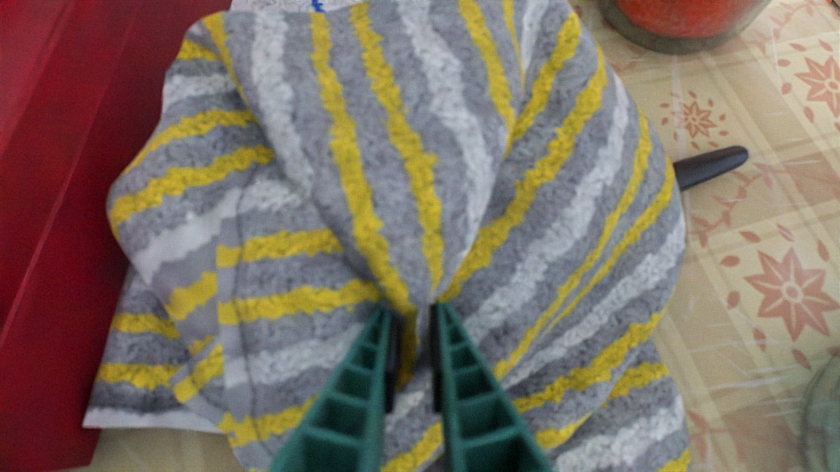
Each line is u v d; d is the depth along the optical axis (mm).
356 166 103
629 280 146
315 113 108
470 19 120
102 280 137
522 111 138
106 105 132
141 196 123
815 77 235
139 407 133
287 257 113
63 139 117
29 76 107
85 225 128
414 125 107
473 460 71
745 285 188
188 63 136
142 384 135
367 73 117
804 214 204
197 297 125
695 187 204
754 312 184
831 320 186
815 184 210
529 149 131
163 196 123
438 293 121
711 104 222
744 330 181
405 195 102
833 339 183
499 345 125
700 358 175
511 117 116
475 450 70
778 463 163
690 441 163
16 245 106
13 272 106
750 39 241
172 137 126
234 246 116
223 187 127
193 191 124
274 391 112
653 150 151
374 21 128
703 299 184
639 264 146
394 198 101
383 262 102
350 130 107
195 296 125
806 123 223
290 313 112
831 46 245
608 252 141
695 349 176
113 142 137
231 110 138
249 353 113
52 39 112
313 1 218
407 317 112
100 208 133
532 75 140
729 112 221
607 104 135
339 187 101
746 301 185
